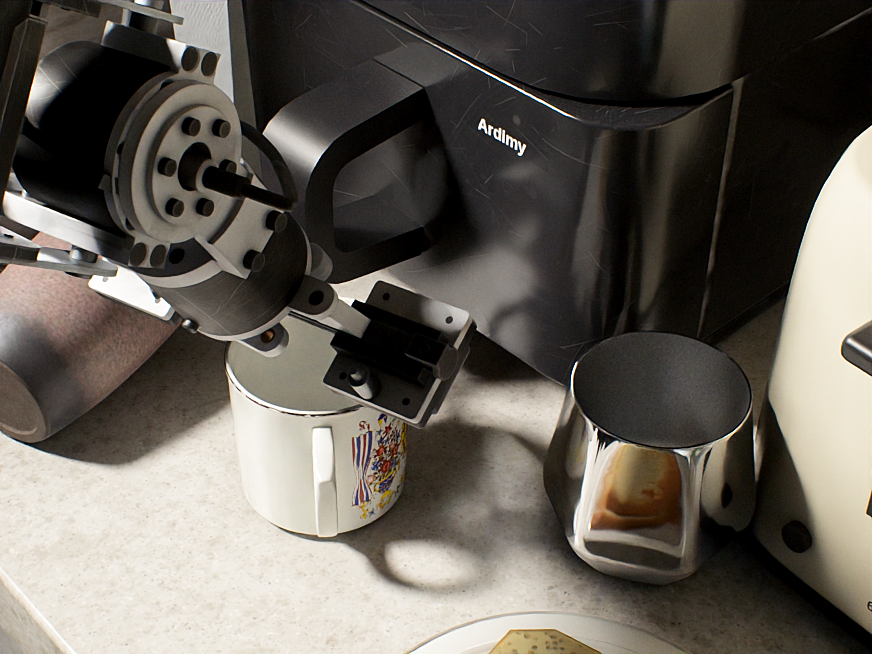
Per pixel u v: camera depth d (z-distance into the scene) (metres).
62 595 0.655
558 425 0.643
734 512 0.631
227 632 0.640
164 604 0.652
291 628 0.642
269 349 0.585
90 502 0.697
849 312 0.567
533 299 0.706
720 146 0.669
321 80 0.758
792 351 0.603
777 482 0.634
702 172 0.669
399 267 0.777
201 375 0.765
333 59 0.742
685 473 0.602
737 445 0.611
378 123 0.689
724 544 0.639
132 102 0.479
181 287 0.547
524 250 0.696
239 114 0.545
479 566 0.669
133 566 0.668
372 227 0.740
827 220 0.570
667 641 0.615
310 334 0.700
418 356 0.565
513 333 0.729
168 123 0.482
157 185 0.484
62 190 0.496
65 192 0.496
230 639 0.637
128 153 0.476
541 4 0.623
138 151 0.476
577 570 0.668
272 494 0.668
